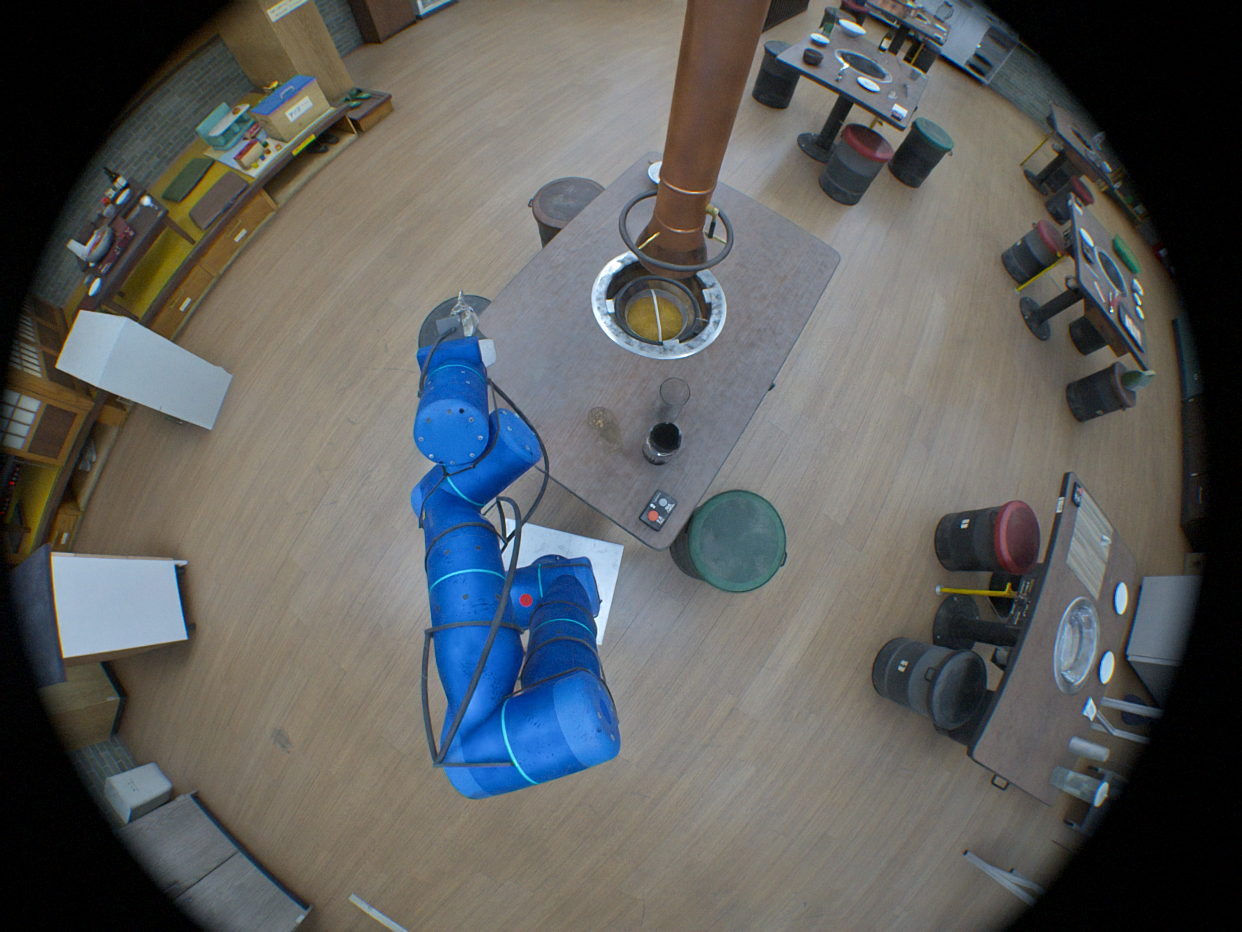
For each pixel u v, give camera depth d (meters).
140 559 1.315
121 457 1.728
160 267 1.663
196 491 1.700
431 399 0.476
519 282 1.113
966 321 1.957
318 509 1.699
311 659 1.569
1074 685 0.885
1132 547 1.695
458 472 0.543
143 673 1.484
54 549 1.448
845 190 1.976
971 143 2.398
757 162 2.129
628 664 1.605
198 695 1.491
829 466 1.767
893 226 2.073
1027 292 2.047
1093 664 0.896
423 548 1.679
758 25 0.337
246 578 1.627
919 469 1.772
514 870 1.403
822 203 2.078
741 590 1.240
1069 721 0.860
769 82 2.080
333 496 1.712
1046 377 1.913
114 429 1.726
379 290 1.913
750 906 1.358
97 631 0.956
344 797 1.442
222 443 1.752
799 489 1.745
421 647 1.600
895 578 1.674
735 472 1.756
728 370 1.070
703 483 1.013
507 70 2.329
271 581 1.630
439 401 0.467
